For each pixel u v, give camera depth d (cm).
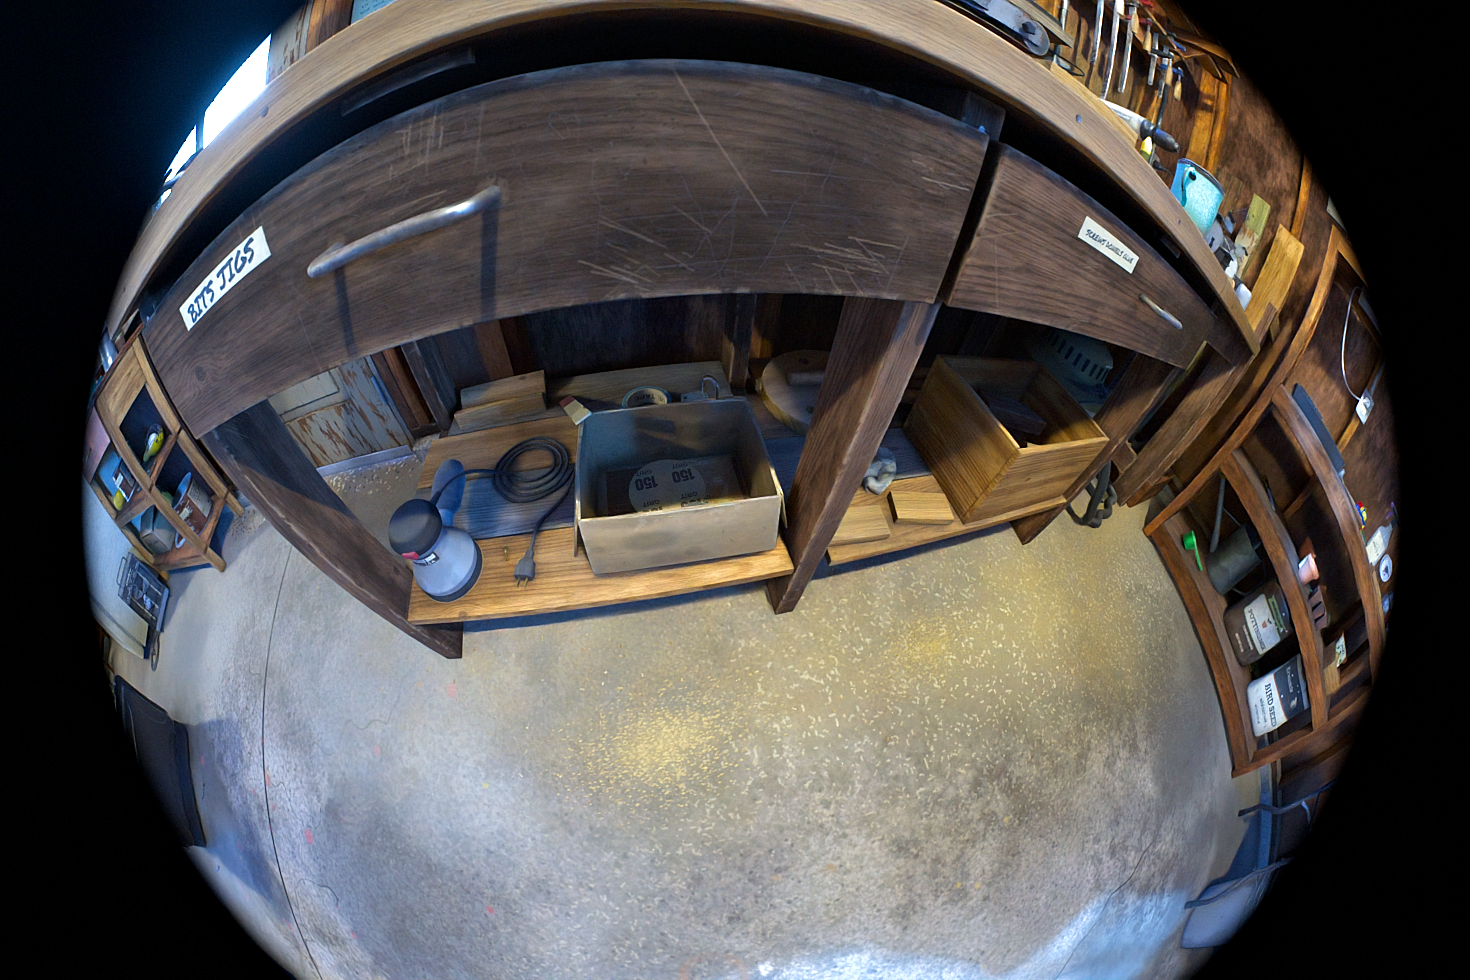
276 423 23.1
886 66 14.5
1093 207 18.2
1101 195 26.6
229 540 59.4
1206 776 42.3
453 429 71.8
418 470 88.3
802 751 61.1
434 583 47.6
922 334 29.7
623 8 7.5
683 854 48.2
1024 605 81.4
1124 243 20.9
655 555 53.4
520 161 12.6
